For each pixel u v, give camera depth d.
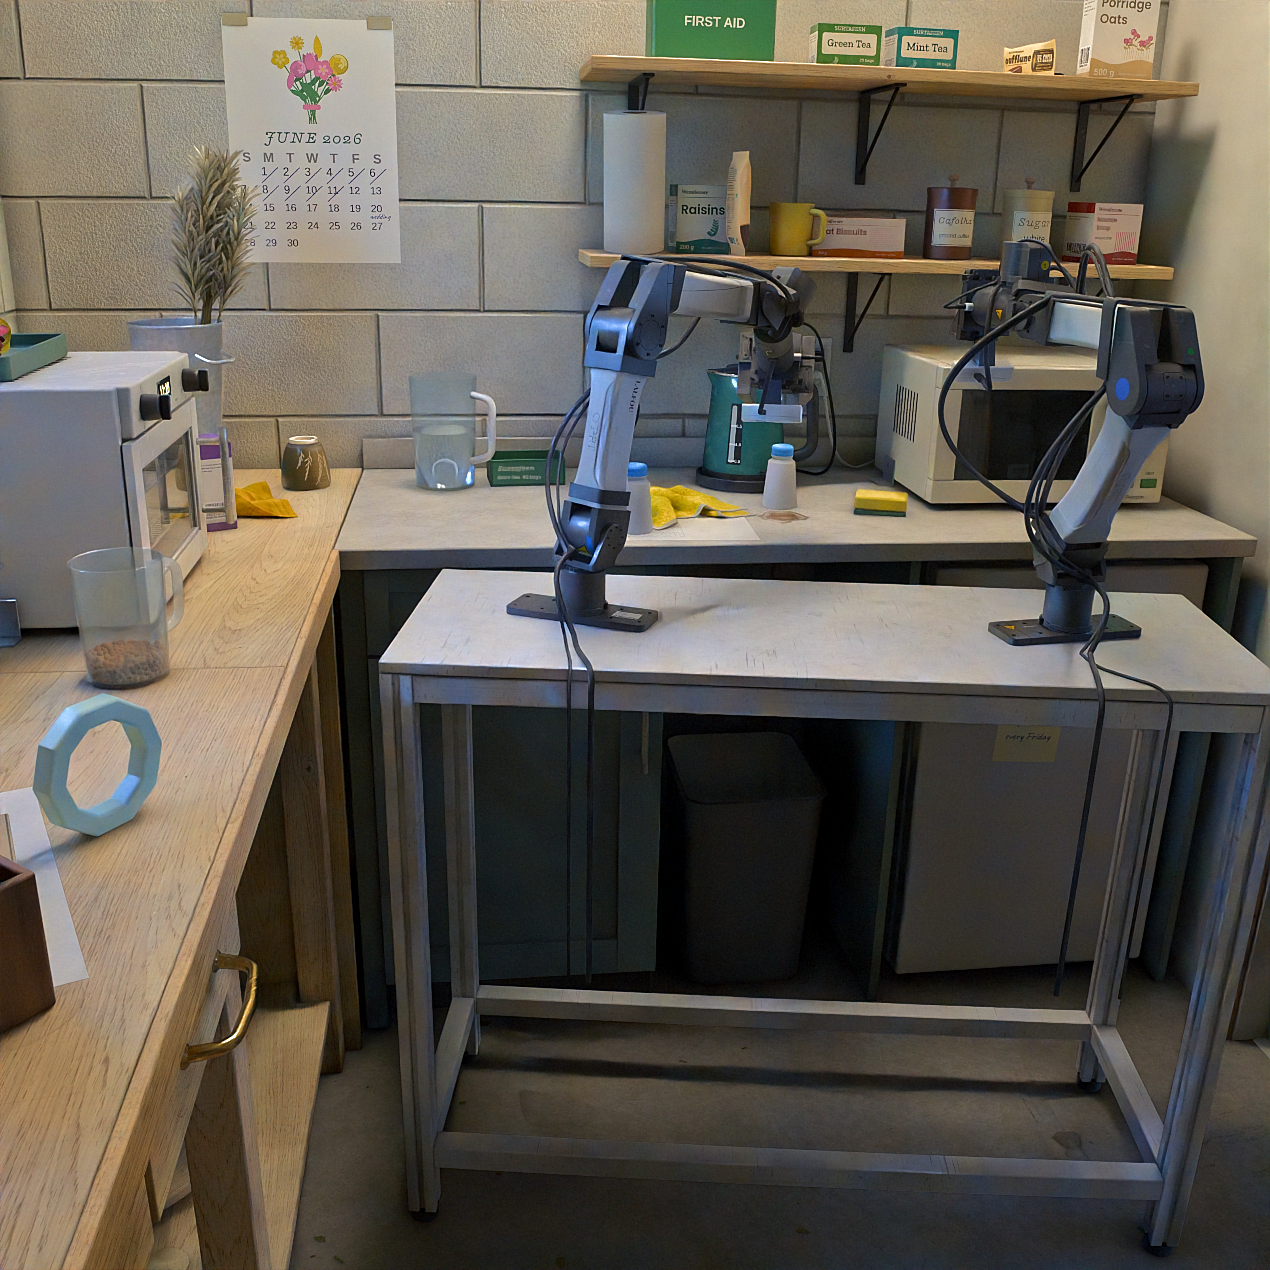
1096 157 2.440
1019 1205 1.861
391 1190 1.866
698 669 1.516
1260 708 1.487
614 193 2.157
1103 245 2.315
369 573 1.938
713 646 1.594
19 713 1.285
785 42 2.300
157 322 2.193
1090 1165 1.751
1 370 1.443
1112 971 2.033
